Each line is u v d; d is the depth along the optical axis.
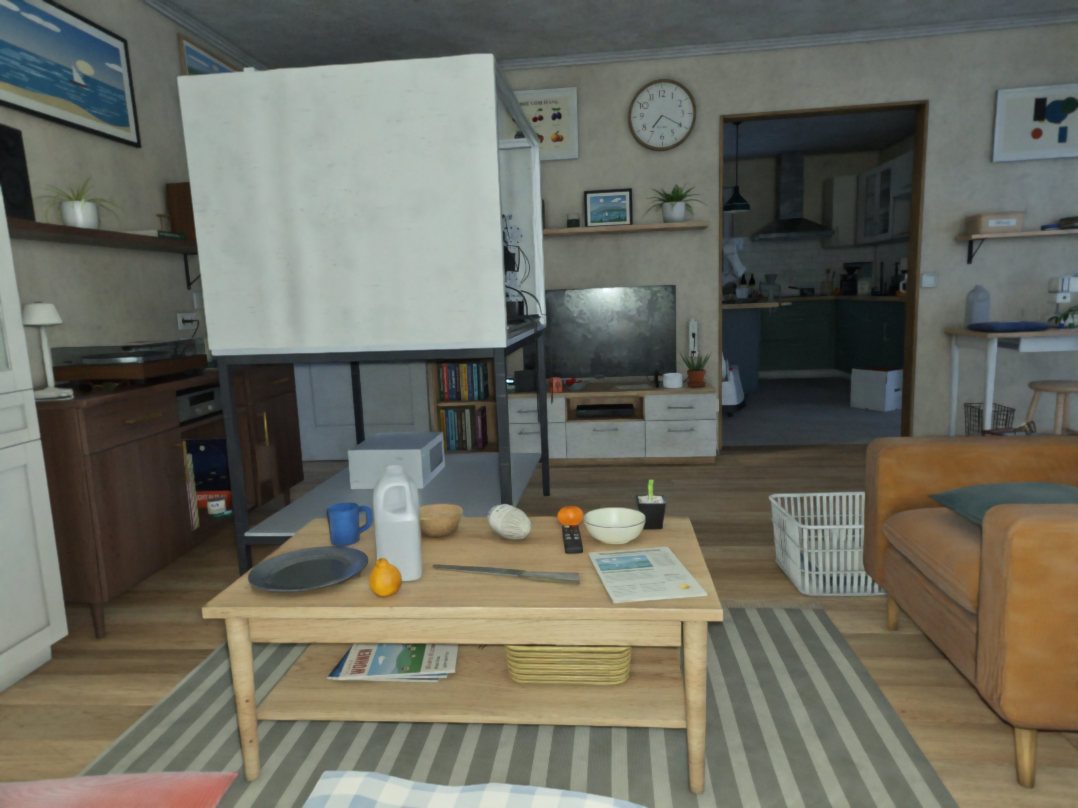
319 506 2.981
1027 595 1.424
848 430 5.185
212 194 2.470
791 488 3.781
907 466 2.070
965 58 4.225
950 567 1.703
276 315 2.509
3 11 2.555
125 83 3.169
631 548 1.785
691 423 4.276
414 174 2.371
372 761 1.686
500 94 2.608
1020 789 1.537
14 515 2.070
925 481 2.071
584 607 1.464
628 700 1.623
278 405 3.523
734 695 1.894
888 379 5.820
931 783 1.551
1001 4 3.946
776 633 2.218
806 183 8.271
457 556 1.777
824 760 1.632
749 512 3.410
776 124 6.574
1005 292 4.401
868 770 1.596
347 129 2.375
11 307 2.067
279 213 2.455
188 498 2.935
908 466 2.069
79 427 2.242
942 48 4.229
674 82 4.362
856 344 7.290
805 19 3.995
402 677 1.743
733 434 5.195
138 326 3.214
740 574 2.688
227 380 2.592
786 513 2.562
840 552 2.447
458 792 0.835
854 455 4.438
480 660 1.824
